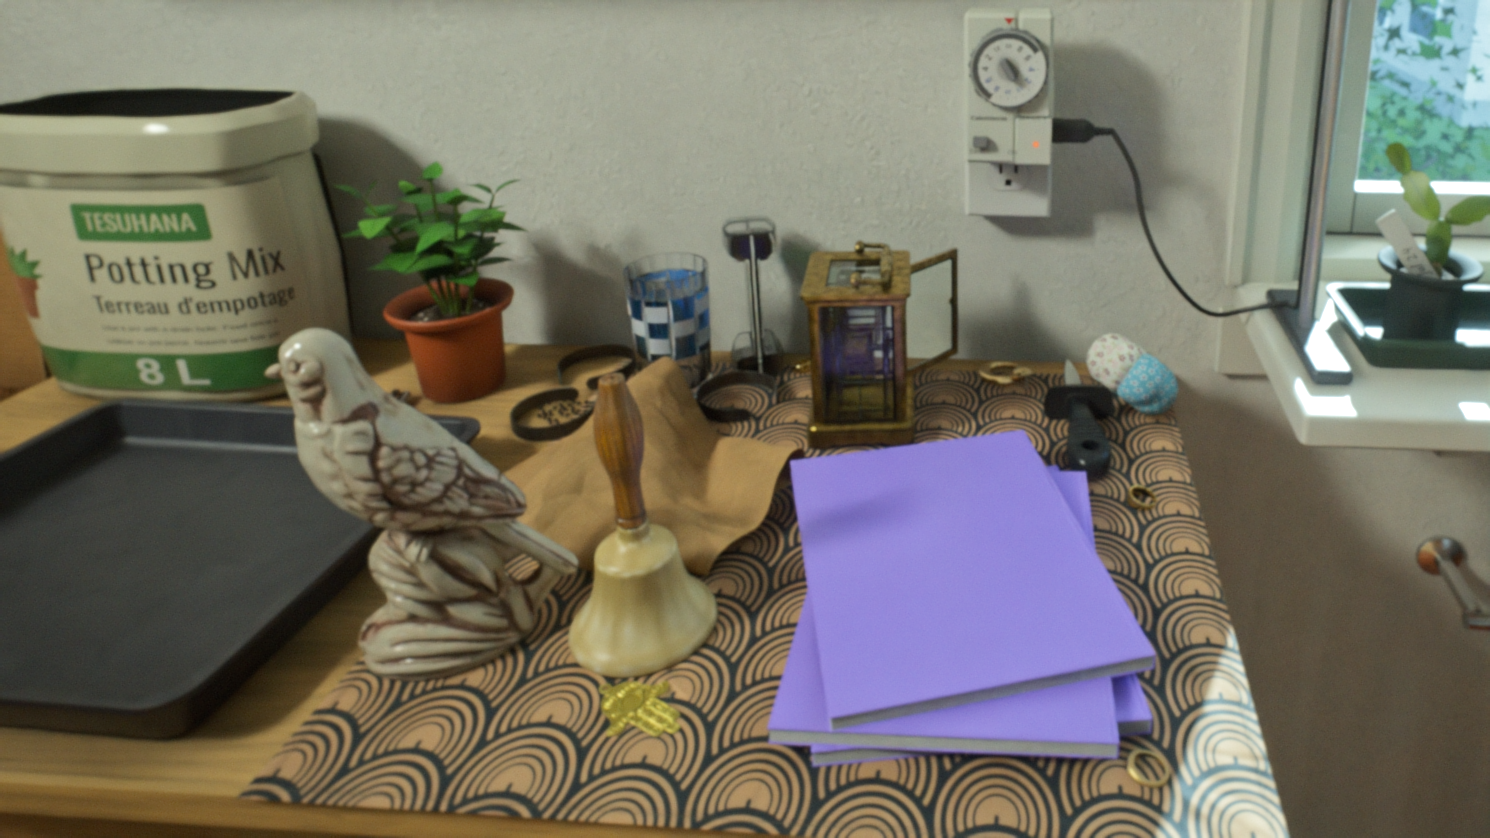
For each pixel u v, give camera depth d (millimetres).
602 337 927
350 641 551
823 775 464
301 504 669
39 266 767
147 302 765
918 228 869
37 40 884
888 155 851
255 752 480
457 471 515
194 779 466
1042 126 753
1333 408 638
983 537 593
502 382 837
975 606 535
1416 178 724
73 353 789
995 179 812
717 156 864
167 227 748
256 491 684
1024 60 730
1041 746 463
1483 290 763
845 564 570
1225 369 872
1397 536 921
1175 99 817
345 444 480
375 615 532
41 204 750
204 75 881
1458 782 1000
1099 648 504
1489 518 908
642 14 832
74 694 472
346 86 873
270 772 468
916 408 799
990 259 872
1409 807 1014
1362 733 991
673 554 544
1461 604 855
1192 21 797
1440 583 932
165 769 472
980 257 872
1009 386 834
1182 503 671
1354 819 1025
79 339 783
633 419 516
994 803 449
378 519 495
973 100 751
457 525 529
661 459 675
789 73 837
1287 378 682
